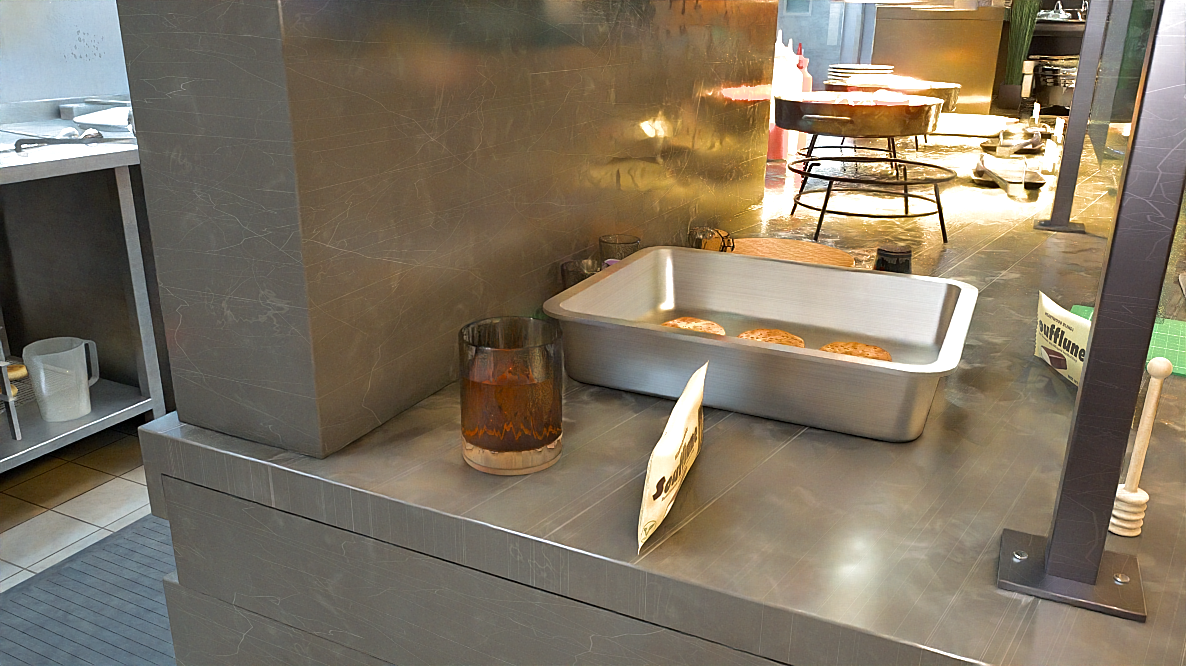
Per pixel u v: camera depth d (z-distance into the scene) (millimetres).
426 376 722
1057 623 462
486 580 560
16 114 2714
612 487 592
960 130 2484
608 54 932
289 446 634
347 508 597
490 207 770
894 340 859
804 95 1921
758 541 533
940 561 515
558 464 622
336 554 615
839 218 1419
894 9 3053
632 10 968
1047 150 1883
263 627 674
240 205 588
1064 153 1329
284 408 625
